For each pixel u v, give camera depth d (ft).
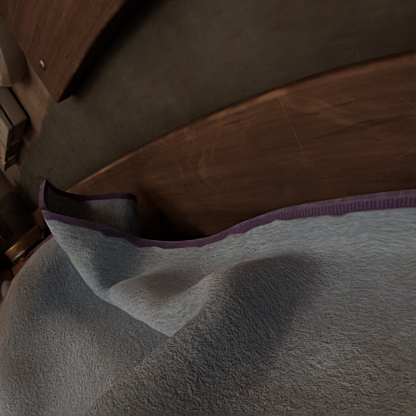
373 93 0.227
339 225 0.363
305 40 0.285
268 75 0.356
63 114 0.794
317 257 0.392
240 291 0.292
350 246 0.366
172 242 0.578
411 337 0.233
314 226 0.393
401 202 0.281
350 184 0.323
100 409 0.223
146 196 0.673
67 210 0.572
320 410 0.220
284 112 0.307
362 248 0.353
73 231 0.509
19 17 0.445
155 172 0.573
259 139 0.360
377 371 0.224
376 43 0.238
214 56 0.378
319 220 0.380
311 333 0.290
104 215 0.595
